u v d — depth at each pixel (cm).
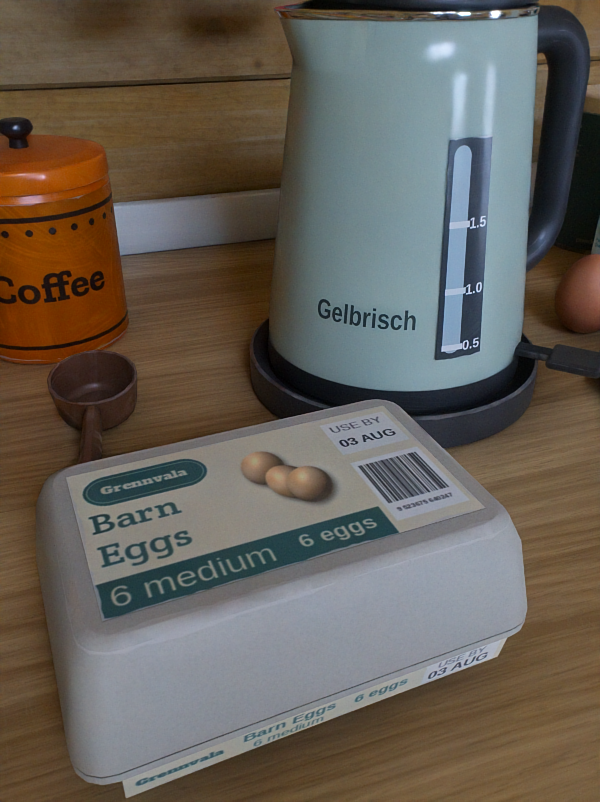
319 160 37.0
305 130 37.0
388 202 36.2
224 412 44.7
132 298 59.4
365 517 24.7
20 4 57.3
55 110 61.5
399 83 33.9
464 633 25.0
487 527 24.4
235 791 24.5
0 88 59.7
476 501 25.4
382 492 25.8
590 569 33.4
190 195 68.7
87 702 20.4
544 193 48.4
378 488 26.0
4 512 36.7
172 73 63.2
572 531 35.5
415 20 32.8
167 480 26.4
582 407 45.2
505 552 24.6
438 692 27.8
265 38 64.3
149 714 21.1
